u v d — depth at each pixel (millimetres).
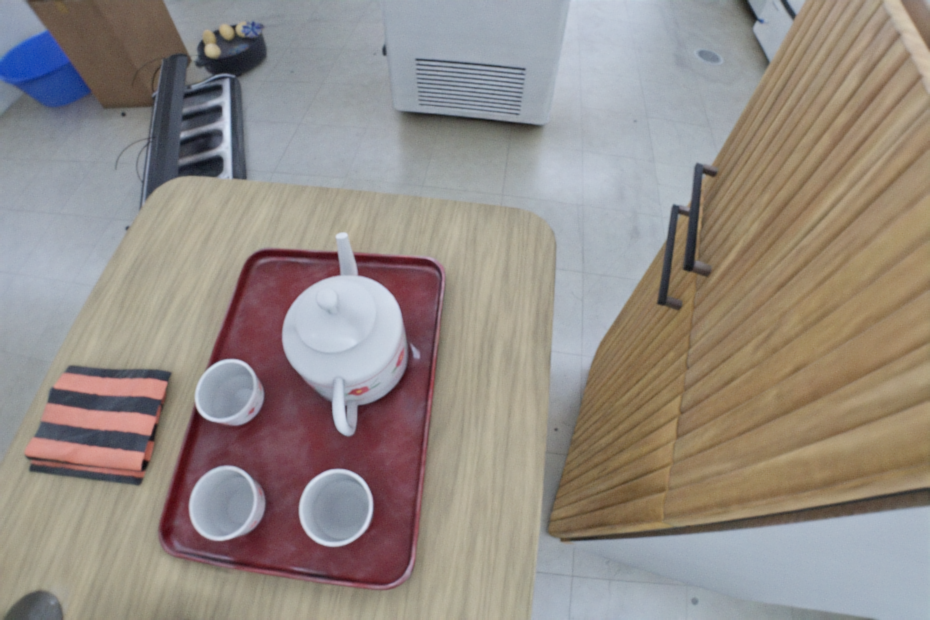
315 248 600
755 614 974
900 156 234
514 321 549
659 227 1581
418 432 476
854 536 274
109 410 463
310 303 423
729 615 976
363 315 419
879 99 266
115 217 1584
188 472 446
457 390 505
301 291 560
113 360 513
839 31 341
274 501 436
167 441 467
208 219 626
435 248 602
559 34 1428
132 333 532
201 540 413
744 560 488
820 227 313
